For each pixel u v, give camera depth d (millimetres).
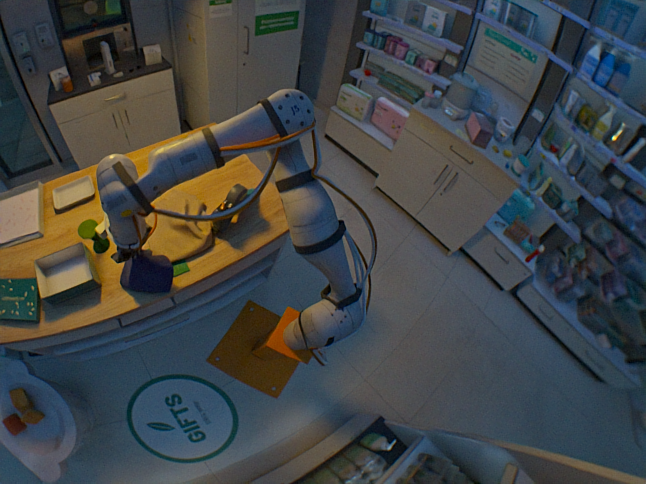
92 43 2078
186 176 382
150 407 742
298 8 1889
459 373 524
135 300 634
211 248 789
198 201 924
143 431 599
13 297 545
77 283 655
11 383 477
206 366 978
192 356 1028
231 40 1744
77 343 775
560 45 520
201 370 958
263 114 405
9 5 1364
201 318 1224
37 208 874
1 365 703
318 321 340
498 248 918
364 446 304
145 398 787
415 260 1339
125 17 1951
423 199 1452
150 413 708
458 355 636
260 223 862
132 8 1878
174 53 2243
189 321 1137
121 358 981
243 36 1776
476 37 1162
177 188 1007
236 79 1955
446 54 1362
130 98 1856
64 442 313
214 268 730
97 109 1758
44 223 837
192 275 710
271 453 482
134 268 602
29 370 585
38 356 863
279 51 2029
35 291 584
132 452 464
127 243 455
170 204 916
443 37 1350
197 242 780
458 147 1149
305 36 2782
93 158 1946
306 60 2901
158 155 378
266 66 2043
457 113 1217
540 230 740
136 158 1151
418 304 1068
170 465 421
